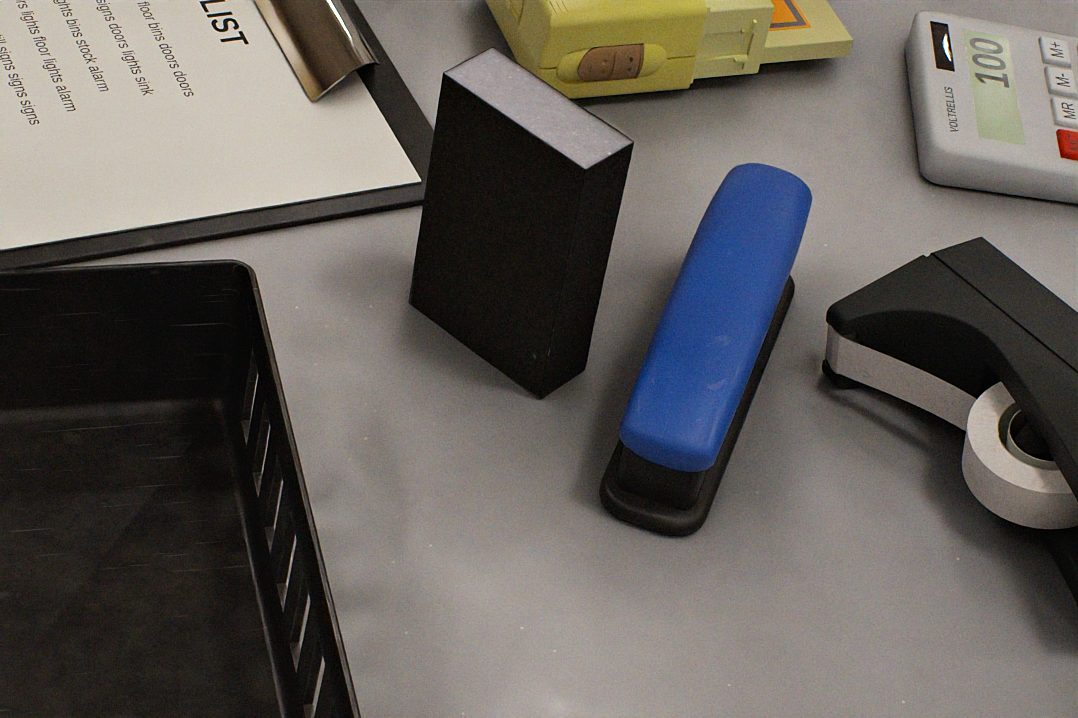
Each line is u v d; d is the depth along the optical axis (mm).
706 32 988
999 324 847
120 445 813
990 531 848
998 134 987
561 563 808
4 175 903
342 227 916
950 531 845
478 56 829
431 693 760
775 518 837
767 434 867
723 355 818
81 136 926
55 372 808
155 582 772
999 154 978
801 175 980
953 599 821
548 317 838
